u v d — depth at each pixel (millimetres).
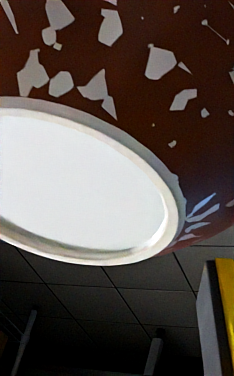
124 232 191
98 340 3016
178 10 147
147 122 154
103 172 170
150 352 2688
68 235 200
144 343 2916
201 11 149
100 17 146
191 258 2233
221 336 119
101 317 2799
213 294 127
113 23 146
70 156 168
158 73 150
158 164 160
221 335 119
